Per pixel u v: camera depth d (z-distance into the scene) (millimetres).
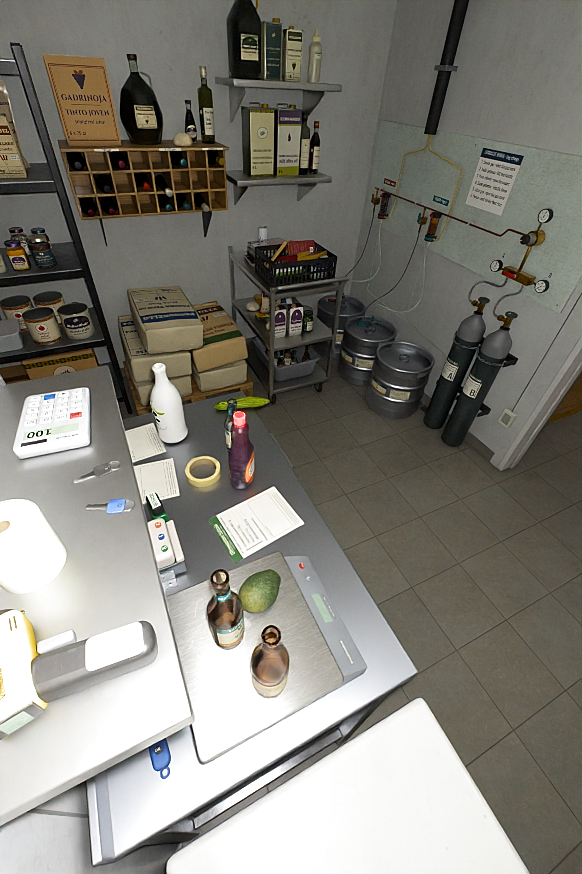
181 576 896
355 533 2014
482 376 2140
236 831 621
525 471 2399
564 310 1808
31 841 422
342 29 2147
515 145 1793
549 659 1613
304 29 2076
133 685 364
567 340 1831
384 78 2394
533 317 1949
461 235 2177
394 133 2415
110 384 702
